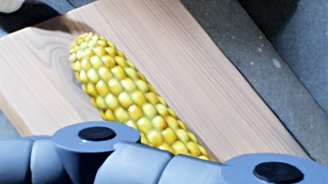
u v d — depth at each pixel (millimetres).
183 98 469
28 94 395
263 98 549
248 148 477
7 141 95
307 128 559
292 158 87
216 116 478
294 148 506
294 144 509
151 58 475
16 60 405
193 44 512
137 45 475
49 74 413
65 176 92
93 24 462
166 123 386
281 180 78
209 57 513
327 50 559
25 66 406
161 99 400
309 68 580
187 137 388
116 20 478
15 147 94
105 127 100
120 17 482
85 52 399
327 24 549
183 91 473
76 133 99
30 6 462
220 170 82
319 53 566
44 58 418
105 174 89
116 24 475
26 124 382
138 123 384
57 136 97
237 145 472
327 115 587
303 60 582
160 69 473
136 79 398
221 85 501
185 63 493
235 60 559
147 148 90
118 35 470
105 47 405
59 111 400
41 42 425
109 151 91
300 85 591
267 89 560
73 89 417
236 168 83
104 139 95
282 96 566
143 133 384
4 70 395
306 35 570
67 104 407
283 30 586
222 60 520
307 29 566
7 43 408
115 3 488
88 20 461
